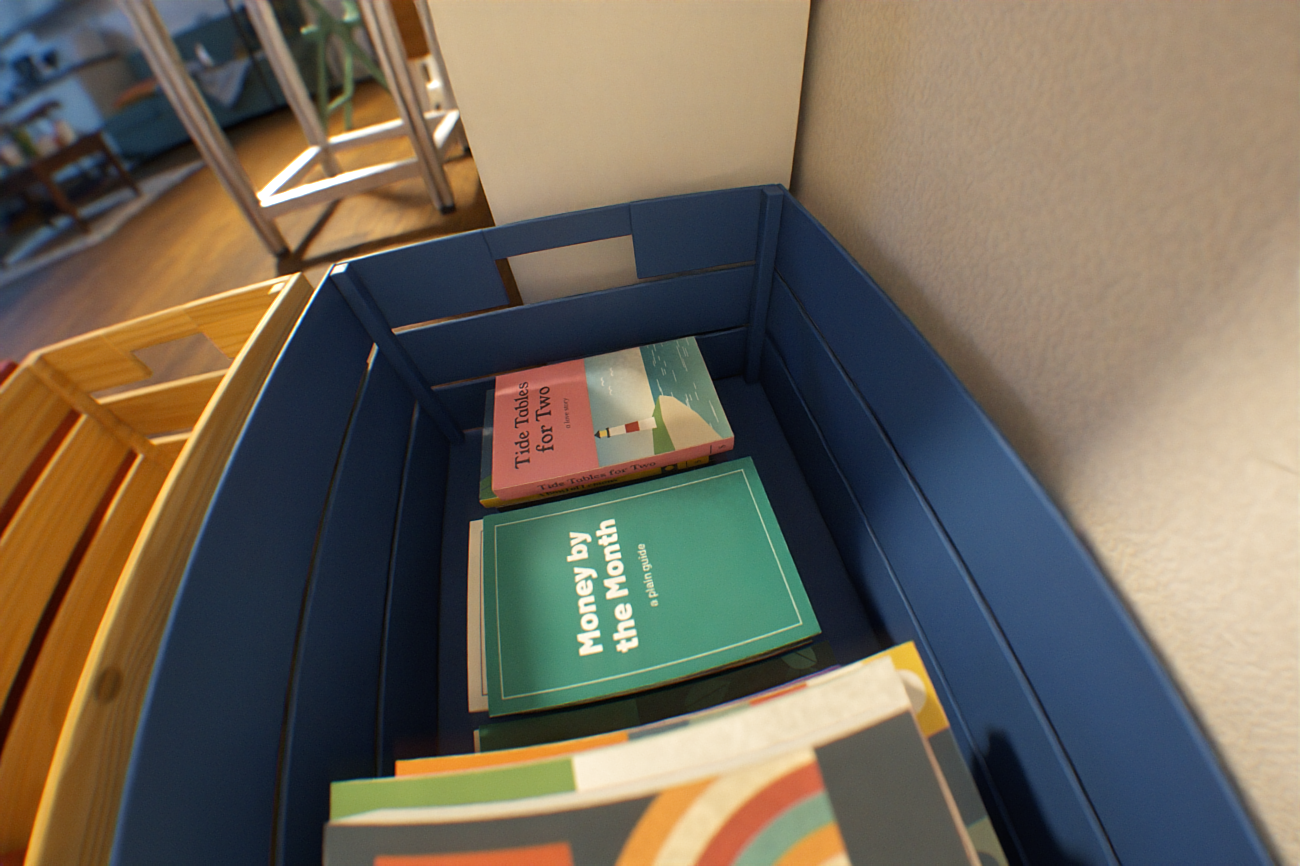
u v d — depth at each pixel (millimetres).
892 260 279
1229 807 61
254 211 724
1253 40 68
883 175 266
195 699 103
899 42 215
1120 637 107
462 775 120
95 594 238
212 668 115
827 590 328
